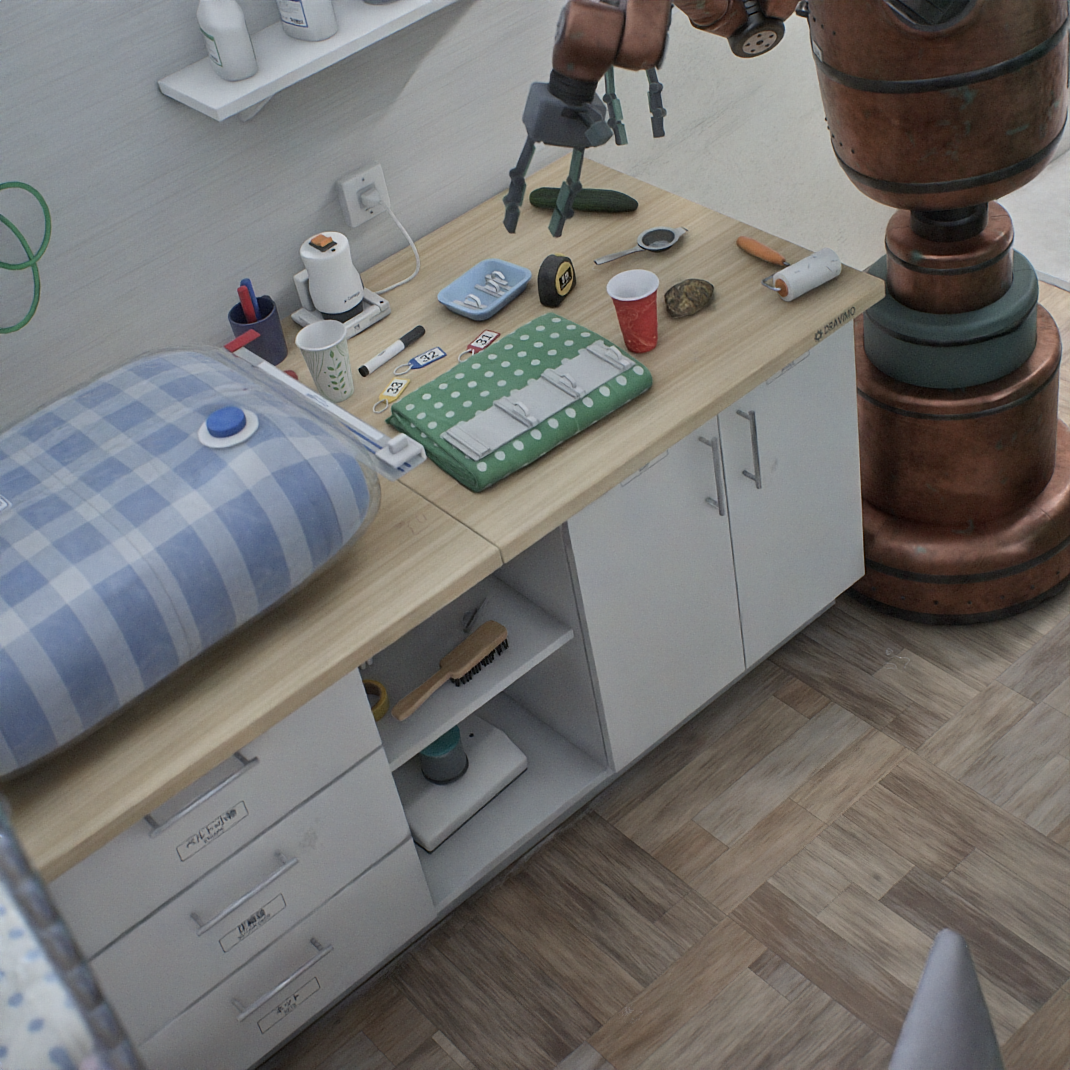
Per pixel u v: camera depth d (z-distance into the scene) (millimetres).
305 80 2690
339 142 2783
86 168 2504
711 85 3303
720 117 3358
